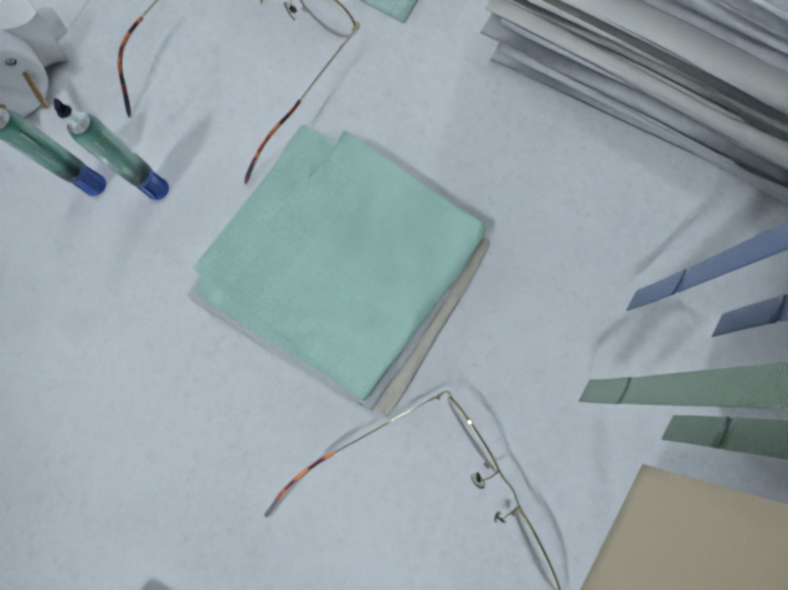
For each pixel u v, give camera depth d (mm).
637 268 333
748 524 90
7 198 357
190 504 313
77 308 340
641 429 313
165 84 371
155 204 353
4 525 313
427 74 366
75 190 357
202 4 384
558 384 320
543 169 349
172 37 379
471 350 326
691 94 290
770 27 242
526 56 345
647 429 313
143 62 375
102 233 350
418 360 318
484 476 311
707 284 330
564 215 342
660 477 127
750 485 305
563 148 352
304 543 307
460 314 331
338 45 373
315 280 325
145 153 361
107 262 345
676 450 310
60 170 314
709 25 265
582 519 304
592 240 338
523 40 338
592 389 236
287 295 324
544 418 317
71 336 336
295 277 326
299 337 318
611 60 304
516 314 330
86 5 387
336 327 318
